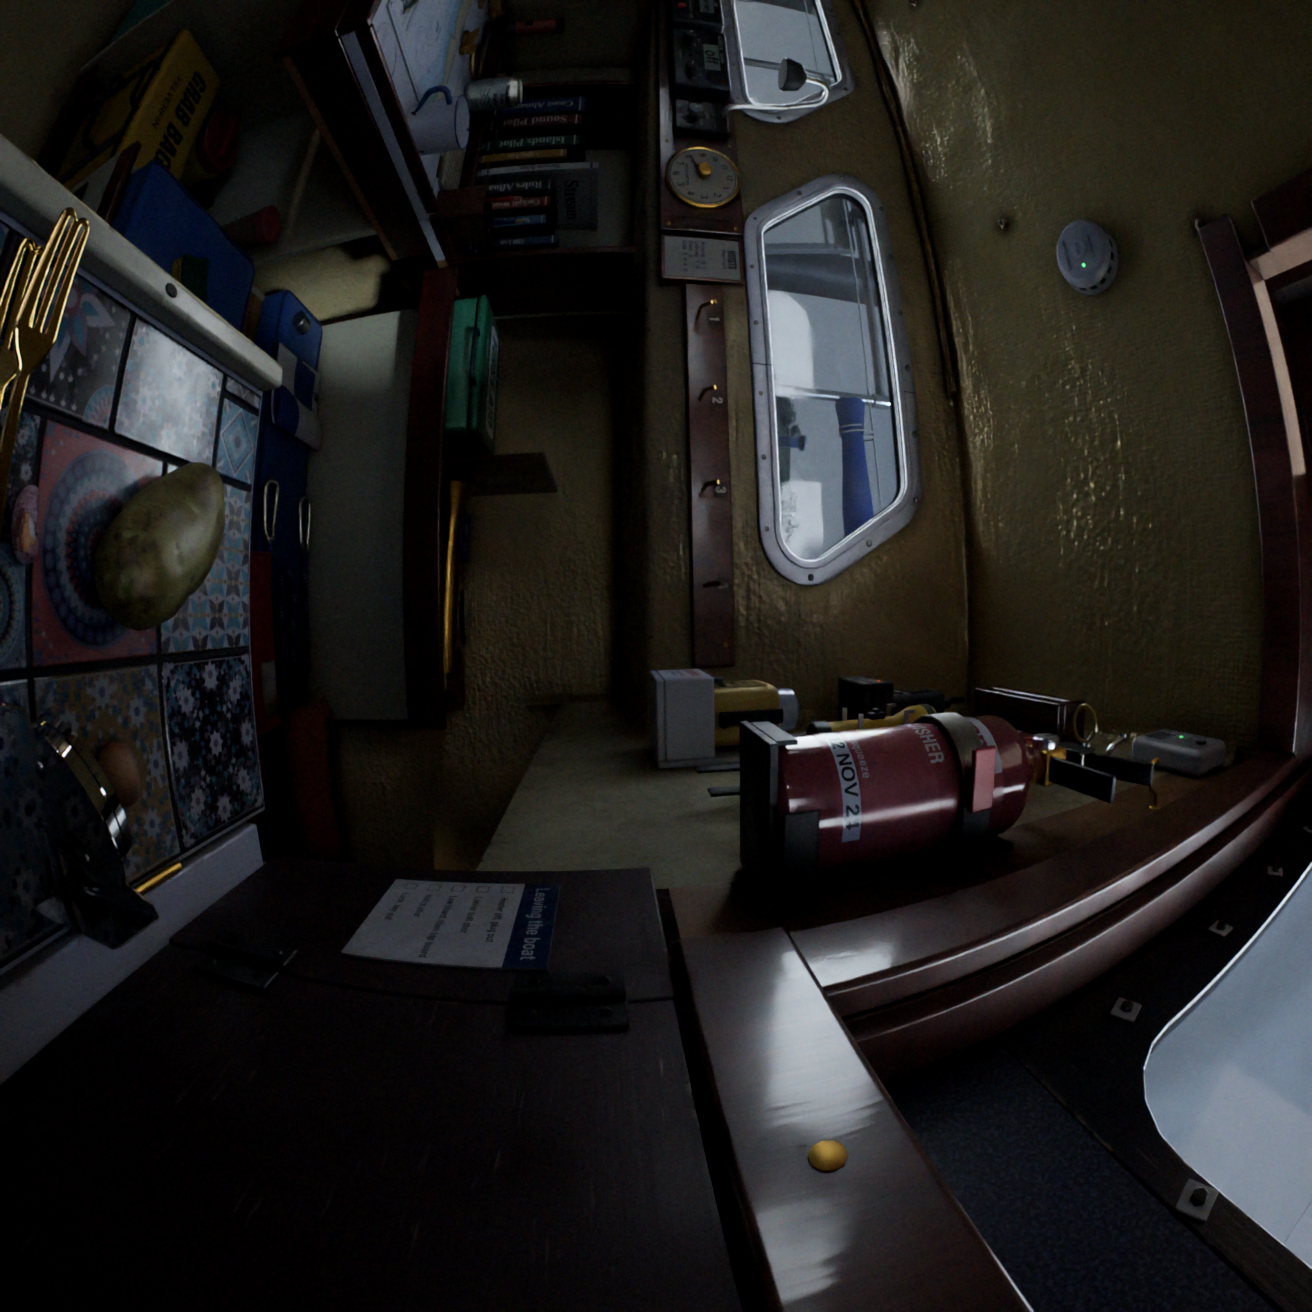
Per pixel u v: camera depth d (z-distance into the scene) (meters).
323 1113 0.118
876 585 0.845
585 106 0.900
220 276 0.520
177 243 0.402
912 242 0.831
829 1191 0.103
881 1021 0.202
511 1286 0.076
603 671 1.242
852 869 0.351
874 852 0.317
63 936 0.106
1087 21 0.355
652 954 0.247
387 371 0.931
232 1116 0.098
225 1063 0.120
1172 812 0.292
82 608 0.144
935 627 0.843
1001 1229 0.105
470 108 0.765
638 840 0.435
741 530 0.851
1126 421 0.538
